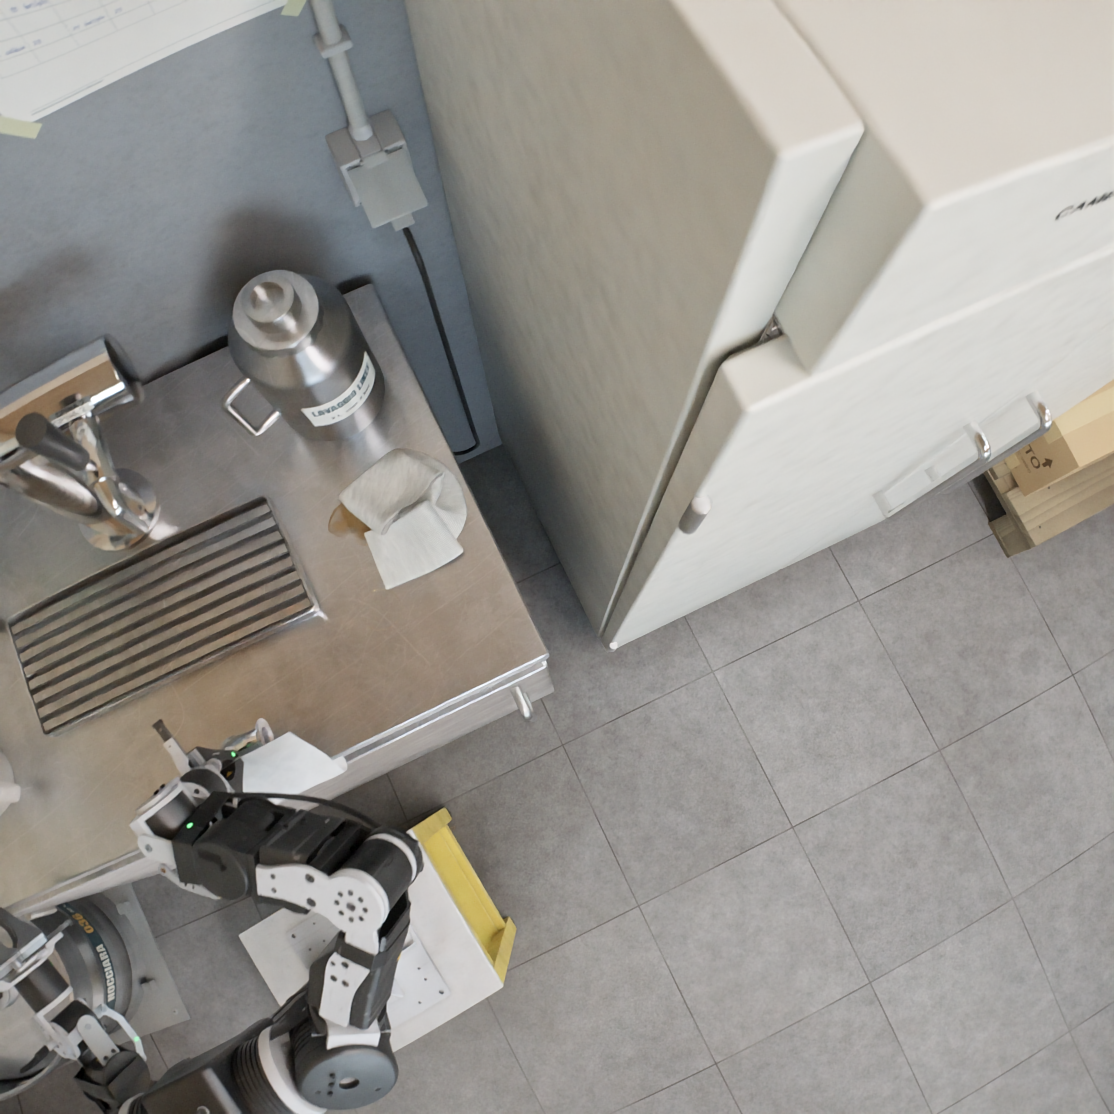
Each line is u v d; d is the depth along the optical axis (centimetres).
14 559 113.9
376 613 112.9
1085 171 33.2
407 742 130.3
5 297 90.5
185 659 109.0
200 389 118.6
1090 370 105.4
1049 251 43.1
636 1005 192.0
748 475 63.7
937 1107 186.8
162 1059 187.6
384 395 118.6
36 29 63.2
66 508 99.5
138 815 79.1
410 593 113.5
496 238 92.1
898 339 47.1
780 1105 187.5
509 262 91.2
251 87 82.0
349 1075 78.1
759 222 35.1
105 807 107.9
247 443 117.2
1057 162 31.2
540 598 209.4
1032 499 200.1
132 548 114.3
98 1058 92.9
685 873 197.6
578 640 207.5
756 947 194.6
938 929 195.3
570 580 199.4
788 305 44.5
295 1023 80.7
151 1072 186.8
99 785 108.4
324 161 97.9
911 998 192.2
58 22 63.5
